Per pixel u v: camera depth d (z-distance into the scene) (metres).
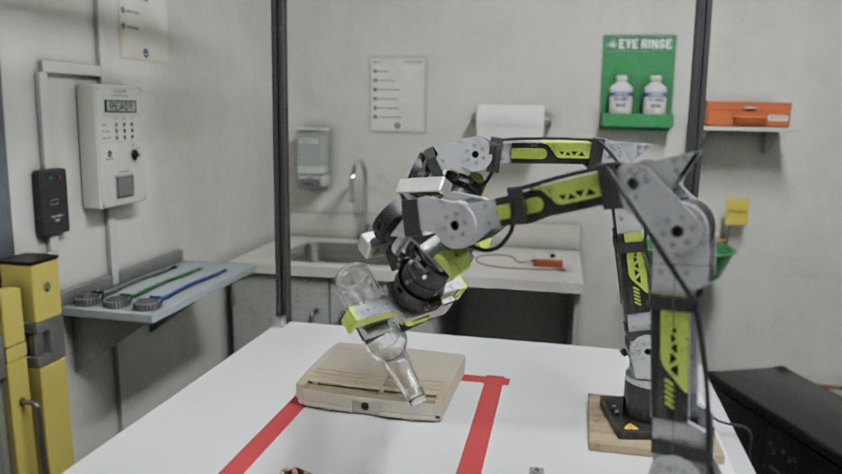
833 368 2.335
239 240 2.338
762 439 1.981
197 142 2.031
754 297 2.353
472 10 2.395
